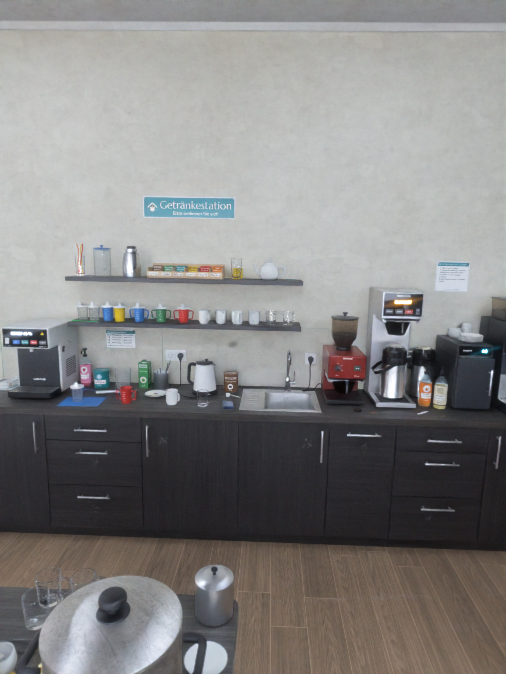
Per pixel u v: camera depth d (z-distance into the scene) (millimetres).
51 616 852
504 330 2895
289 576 2721
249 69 3025
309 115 3062
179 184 3169
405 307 2836
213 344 3360
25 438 2895
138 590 904
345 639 2280
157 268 3191
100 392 3137
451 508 2878
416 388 3159
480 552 2979
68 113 3113
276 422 2819
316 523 2929
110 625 814
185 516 2952
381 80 3009
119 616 828
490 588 2654
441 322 3274
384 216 3159
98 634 796
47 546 2954
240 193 3166
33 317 3371
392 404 2938
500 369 2932
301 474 2873
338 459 2847
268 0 2711
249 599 2533
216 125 3094
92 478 2928
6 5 2823
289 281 3012
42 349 3077
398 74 3000
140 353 3391
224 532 2962
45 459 2916
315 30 2957
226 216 3192
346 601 2532
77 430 2827
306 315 3298
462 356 2900
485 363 2863
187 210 3194
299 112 3061
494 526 2890
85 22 2995
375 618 2416
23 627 1371
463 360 2864
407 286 3238
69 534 3082
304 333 3322
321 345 3333
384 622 2391
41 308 3357
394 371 2948
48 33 3029
